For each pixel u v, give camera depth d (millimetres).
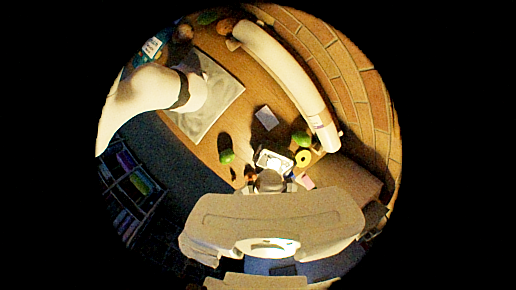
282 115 351
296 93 249
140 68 78
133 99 86
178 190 1795
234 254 68
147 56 191
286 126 368
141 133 1257
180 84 176
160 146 1371
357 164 345
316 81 282
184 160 1473
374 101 122
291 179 149
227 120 364
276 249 58
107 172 686
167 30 145
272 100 329
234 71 285
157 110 333
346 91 204
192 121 350
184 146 1369
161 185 1784
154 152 1423
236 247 72
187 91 209
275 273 934
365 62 75
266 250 61
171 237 2053
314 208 80
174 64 251
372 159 237
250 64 273
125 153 1197
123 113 77
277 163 332
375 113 139
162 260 1323
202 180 1632
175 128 374
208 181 1635
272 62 209
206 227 81
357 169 332
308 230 61
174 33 145
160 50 198
